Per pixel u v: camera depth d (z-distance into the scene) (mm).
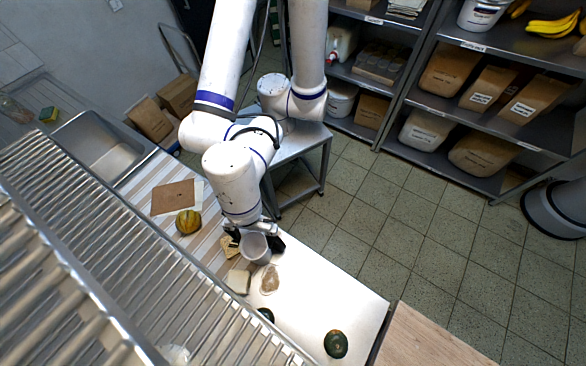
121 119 2082
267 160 532
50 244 150
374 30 1763
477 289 1524
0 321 121
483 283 1539
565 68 998
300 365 352
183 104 2141
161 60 2129
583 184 1446
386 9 1316
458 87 1422
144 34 1912
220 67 551
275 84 1049
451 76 1390
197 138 557
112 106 1970
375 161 2068
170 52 2085
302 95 958
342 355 652
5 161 583
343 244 1720
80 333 117
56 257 145
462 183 1801
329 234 1763
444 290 1532
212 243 877
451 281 1556
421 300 1511
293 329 726
